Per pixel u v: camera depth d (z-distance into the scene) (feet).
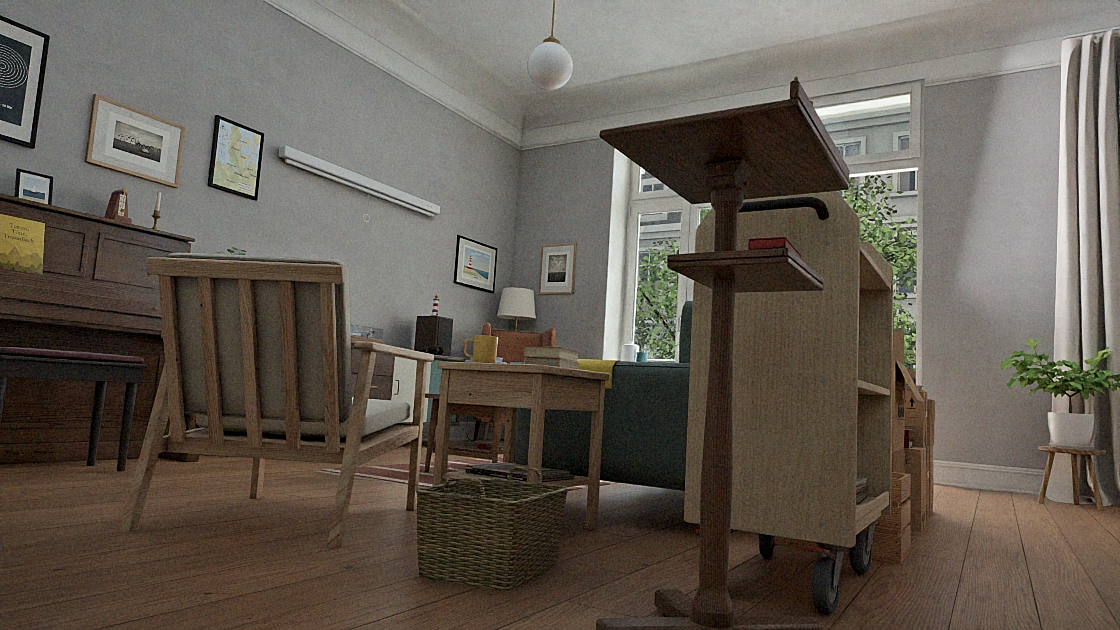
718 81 20.708
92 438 11.080
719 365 4.512
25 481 9.229
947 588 6.399
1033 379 14.167
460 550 5.543
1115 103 15.519
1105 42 15.565
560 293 22.727
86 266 11.743
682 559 6.865
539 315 23.118
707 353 5.935
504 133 23.557
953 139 17.494
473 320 22.116
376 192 18.391
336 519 6.507
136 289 12.413
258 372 6.846
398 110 19.358
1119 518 12.489
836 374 5.393
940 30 17.647
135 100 13.460
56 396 11.370
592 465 8.127
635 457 8.379
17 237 10.864
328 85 17.329
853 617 5.282
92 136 12.765
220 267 6.596
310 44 16.883
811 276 4.462
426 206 19.886
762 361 5.692
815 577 5.239
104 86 13.001
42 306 10.328
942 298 17.186
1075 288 15.321
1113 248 15.048
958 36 17.582
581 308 22.334
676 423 8.181
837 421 5.349
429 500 5.642
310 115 16.868
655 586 5.795
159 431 6.995
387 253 18.983
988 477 16.227
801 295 5.598
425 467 12.522
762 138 4.198
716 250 4.628
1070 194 15.536
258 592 4.995
